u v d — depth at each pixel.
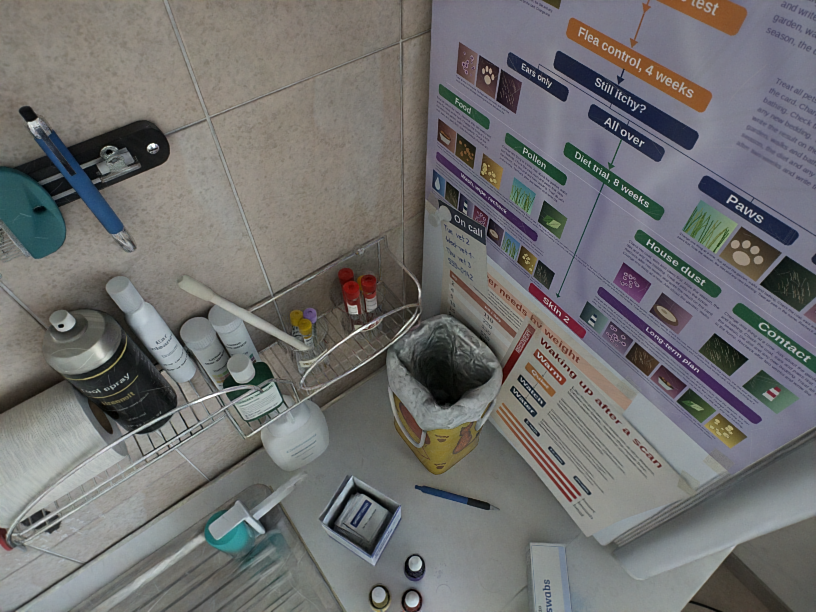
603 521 0.708
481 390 0.671
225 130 0.447
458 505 0.829
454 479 0.853
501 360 0.727
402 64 0.523
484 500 0.834
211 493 0.836
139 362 0.478
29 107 0.325
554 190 0.468
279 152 0.498
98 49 0.348
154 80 0.383
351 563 0.779
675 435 0.506
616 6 0.335
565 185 0.454
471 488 0.845
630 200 0.404
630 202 0.405
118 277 0.454
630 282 0.449
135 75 0.373
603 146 0.399
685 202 0.366
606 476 0.651
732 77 0.300
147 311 0.481
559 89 0.406
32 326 0.455
